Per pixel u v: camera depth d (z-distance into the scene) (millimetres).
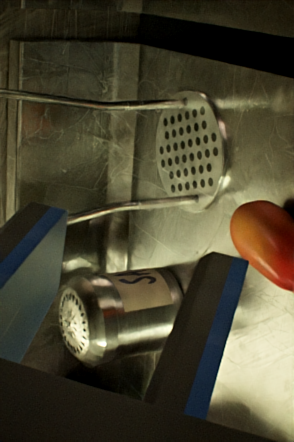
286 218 500
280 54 666
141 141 681
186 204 612
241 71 555
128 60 672
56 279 163
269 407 567
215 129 581
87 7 647
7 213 685
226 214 588
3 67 650
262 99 539
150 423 89
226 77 570
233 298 137
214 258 149
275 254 479
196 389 113
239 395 597
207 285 140
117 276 640
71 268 713
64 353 736
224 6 563
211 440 89
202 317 130
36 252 142
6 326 135
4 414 87
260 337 568
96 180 699
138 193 694
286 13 509
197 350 122
